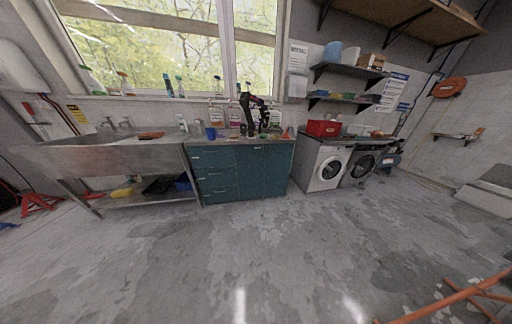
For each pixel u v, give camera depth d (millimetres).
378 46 1461
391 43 1478
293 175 2091
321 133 1408
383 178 2256
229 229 1167
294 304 712
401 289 784
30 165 1170
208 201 1393
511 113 1487
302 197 1662
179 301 694
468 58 1759
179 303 686
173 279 787
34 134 1084
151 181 1514
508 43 1462
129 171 972
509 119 1502
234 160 1202
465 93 1816
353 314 677
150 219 1205
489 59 1598
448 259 962
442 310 690
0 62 751
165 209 1338
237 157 1193
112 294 694
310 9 1139
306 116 1732
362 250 1024
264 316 661
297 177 1938
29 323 567
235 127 1420
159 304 675
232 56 1286
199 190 1408
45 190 1325
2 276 715
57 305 631
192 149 1044
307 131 1595
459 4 1418
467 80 1787
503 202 1386
